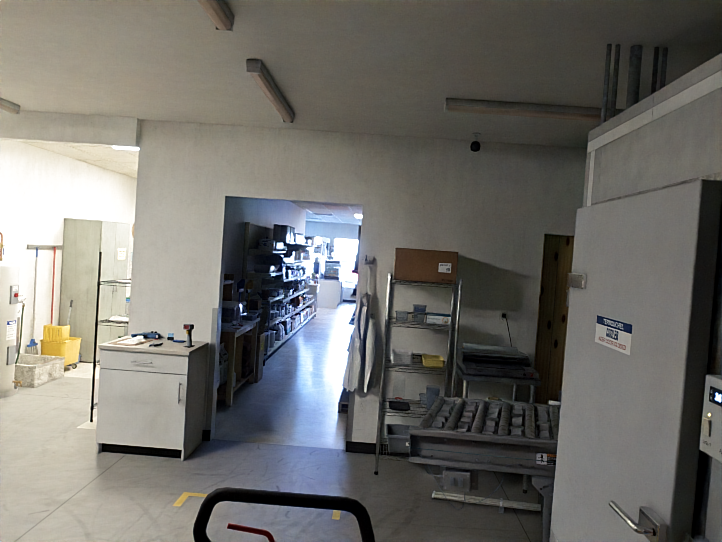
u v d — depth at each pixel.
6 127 4.958
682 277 1.546
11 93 4.346
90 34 2.953
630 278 1.869
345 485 4.302
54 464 4.293
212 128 4.981
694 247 1.498
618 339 1.927
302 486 4.228
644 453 1.688
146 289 5.036
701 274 1.495
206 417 5.052
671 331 1.584
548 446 3.092
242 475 4.351
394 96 3.725
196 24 2.724
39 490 3.841
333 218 17.773
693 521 1.519
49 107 4.749
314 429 5.603
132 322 5.048
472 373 4.331
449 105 3.670
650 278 1.730
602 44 2.619
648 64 2.825
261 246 8.783
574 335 2.360
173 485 4.082
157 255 5.025
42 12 2.696
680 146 1.756
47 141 4.987
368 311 4.948
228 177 4.989
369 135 4.947
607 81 2.605
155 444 4.525
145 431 4.524
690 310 1.499
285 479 4.334
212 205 5.000
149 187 5.010
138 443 4.528
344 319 15.056
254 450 4.906
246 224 8.568
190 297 5.028
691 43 2.530
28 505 3.618
